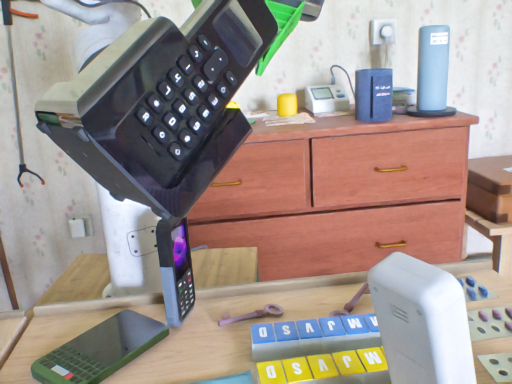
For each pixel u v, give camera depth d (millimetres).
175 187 291
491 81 1863
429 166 1460
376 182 1458
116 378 500
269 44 346
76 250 1897
